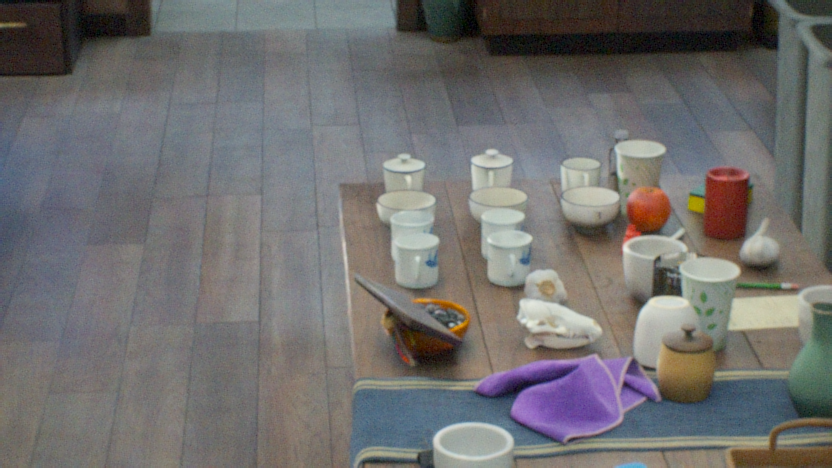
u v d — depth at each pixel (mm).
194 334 4463
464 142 5816
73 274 4809
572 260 2892
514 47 6727
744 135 5883
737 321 2673
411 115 6075
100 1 6936
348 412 4076
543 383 2438
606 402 2408
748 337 2623
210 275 4803
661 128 5950
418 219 2910
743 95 6288
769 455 2255
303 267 4854
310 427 4007
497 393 2436
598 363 2494
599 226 2981
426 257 2771
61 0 6458
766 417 2390
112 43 6891
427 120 6025
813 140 3644
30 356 4342
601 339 2616
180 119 6035
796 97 3823
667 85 6395
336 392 4168
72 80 6444
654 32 6744
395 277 2827
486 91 6327
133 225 5139
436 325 2491
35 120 6024
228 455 3889
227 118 6044
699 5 6656
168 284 4748
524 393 2400
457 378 2498
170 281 4767
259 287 4731
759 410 2408
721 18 6682
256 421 4035
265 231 5098
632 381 2452
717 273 2601
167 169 5575
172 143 5805
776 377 2499
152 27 7084
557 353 2573
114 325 4508
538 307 2578
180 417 4051
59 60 6467
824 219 3617
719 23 6687
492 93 6306
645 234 2996
